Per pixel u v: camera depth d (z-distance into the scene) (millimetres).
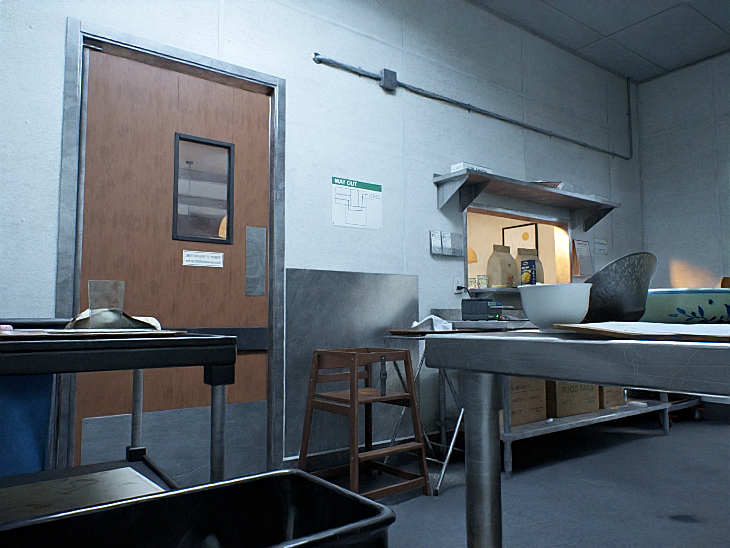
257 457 2761
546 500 2616
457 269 3658
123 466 1406
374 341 3198
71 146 2305
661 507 2512
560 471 3108
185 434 2555
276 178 2887
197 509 823
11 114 2191
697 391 409
